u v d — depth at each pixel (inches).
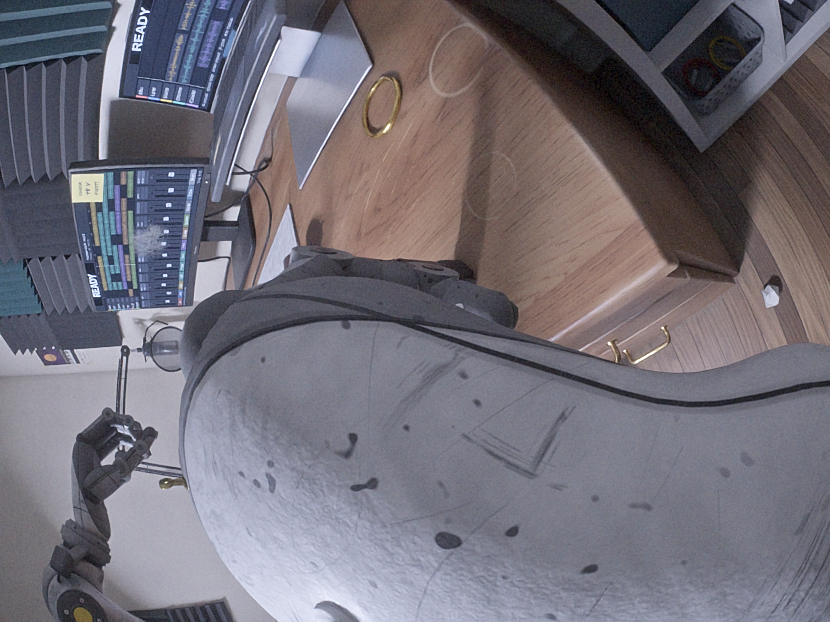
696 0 12.08
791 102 16.54
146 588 41.54
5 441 36.52
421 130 13.27
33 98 14.21
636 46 14.72
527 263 10.10
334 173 19.05
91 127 20.71
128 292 33.78
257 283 32.00
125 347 44.58
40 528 33.99
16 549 27.85
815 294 18.36
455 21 11.25
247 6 16.25
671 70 25.68
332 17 18.99
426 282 4.04
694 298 18.73
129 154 26.33
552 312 9.55
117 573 39.80
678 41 14.64
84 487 10.32
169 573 45.81
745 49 17.94
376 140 15.73
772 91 17.96
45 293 32.60
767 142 20.27
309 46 20.73
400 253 14.72
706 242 18.05
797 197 18.82
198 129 28.06
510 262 10.56
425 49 12.71
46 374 48.49
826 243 16.80
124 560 42.13
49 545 33.54
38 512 35.35
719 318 27.14
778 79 16.85
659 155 27.02
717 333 27.34
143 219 26.88
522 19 27.51
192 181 26.13
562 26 28.63
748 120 21.36
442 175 12.56
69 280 34.01
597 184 8.17
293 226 23.70
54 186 22.24
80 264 32.21
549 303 9.61
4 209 19.93
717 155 25.20
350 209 17.76
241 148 32.15
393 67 14.45
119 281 31.72
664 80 17.43
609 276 8.18
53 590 5.57
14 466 35.88
